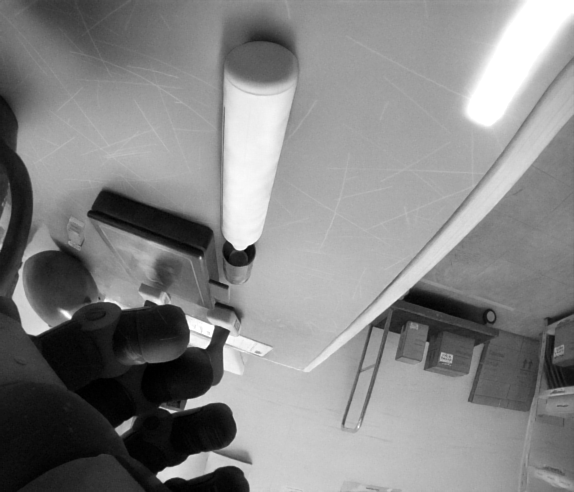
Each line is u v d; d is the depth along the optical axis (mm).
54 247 410
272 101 87
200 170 157
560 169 981
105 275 430
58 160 190
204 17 87
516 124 83
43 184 233
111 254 330
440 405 2271
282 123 98
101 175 190
